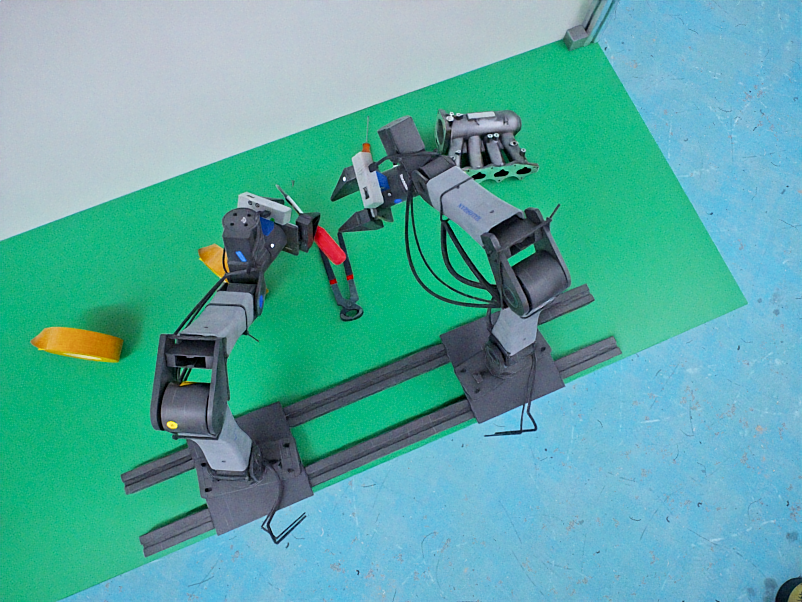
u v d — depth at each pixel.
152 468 1.059
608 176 1.264
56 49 0.822
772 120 2.200
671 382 1.946
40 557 1.055
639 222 1.239
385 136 0.931
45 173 1.063
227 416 0.778
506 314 0.847
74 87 0.901
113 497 1.084
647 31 2.287
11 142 0.955
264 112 1.161
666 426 1.910
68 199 1.166
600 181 1.261
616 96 1.313
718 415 1.922
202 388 0.703
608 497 1.852
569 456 1.881
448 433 1.124
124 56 0.885
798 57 2.273
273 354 1.155
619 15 2.303
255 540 1.802
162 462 1.062
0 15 0.738
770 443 1.902
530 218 0.743
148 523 1.074
